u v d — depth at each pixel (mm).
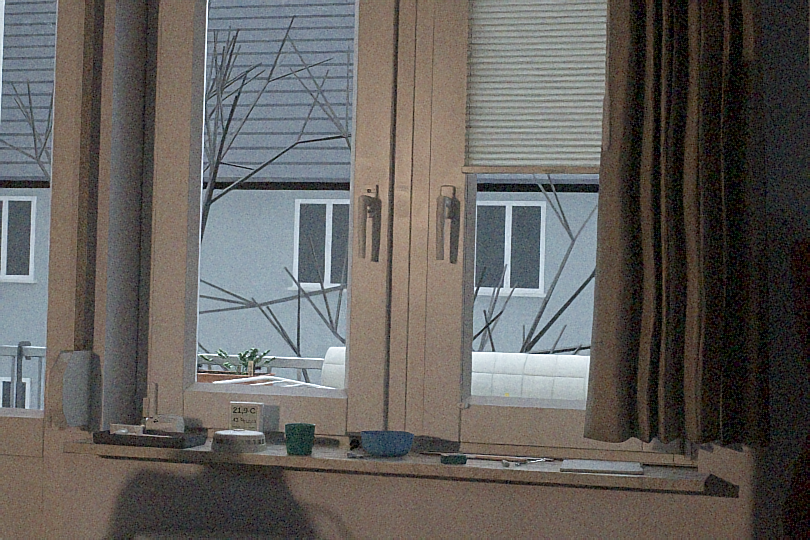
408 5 3340
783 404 2954
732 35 2871
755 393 2818
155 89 3503
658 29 2915
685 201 2867
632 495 3030
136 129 3479
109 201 3363
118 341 3417
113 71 3367
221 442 3161
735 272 2896
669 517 3009
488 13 3253
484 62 3259
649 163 2847
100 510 3350
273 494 3239
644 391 2866
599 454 3201
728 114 2866
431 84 3321
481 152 3251
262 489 3247
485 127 3247
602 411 2884
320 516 3209
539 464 3068
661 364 2864
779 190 2966
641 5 2906
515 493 3095
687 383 2880
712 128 2877
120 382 3431
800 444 2943
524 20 3236
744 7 2820
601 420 2887
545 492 3078
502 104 3247
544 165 3212
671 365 2902
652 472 2978
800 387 2946
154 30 3507
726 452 2981
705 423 2870
